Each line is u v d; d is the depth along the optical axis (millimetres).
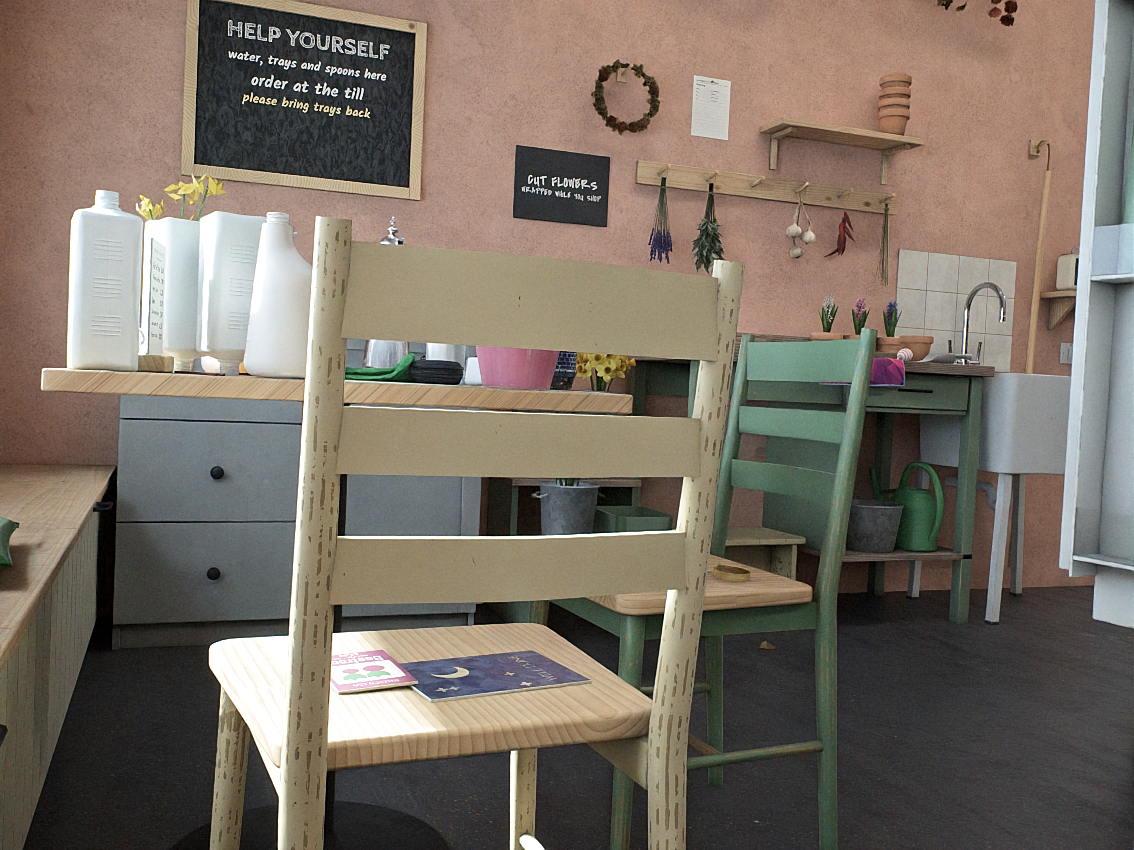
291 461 2842
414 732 878
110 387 1143
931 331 4082
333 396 755
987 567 4248
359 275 752
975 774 2107
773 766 2099
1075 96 4284
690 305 864
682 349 862
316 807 802
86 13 2999
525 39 3458
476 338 779
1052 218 4275
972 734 2362
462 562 811
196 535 2766
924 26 4008
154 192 3086
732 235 3764
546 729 923
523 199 3475
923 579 4139
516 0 3440
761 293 3818
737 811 1864
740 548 3462
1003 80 4152
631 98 3600
